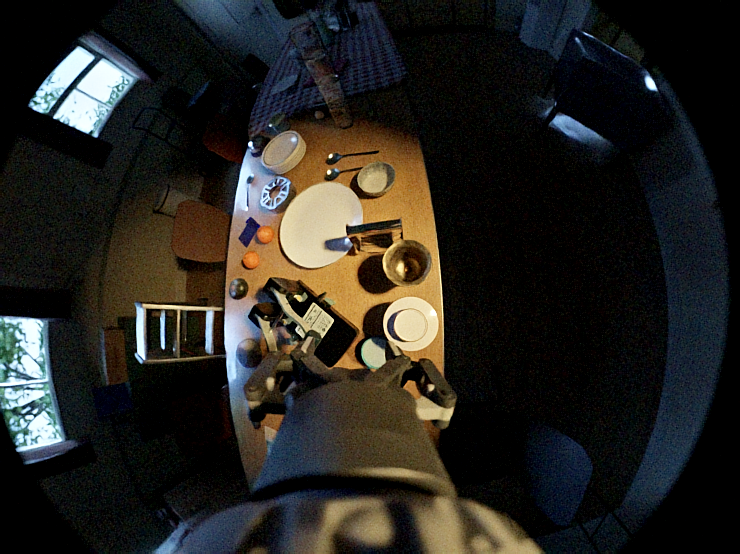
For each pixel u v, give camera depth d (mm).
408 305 351
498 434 549
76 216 681
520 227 960
